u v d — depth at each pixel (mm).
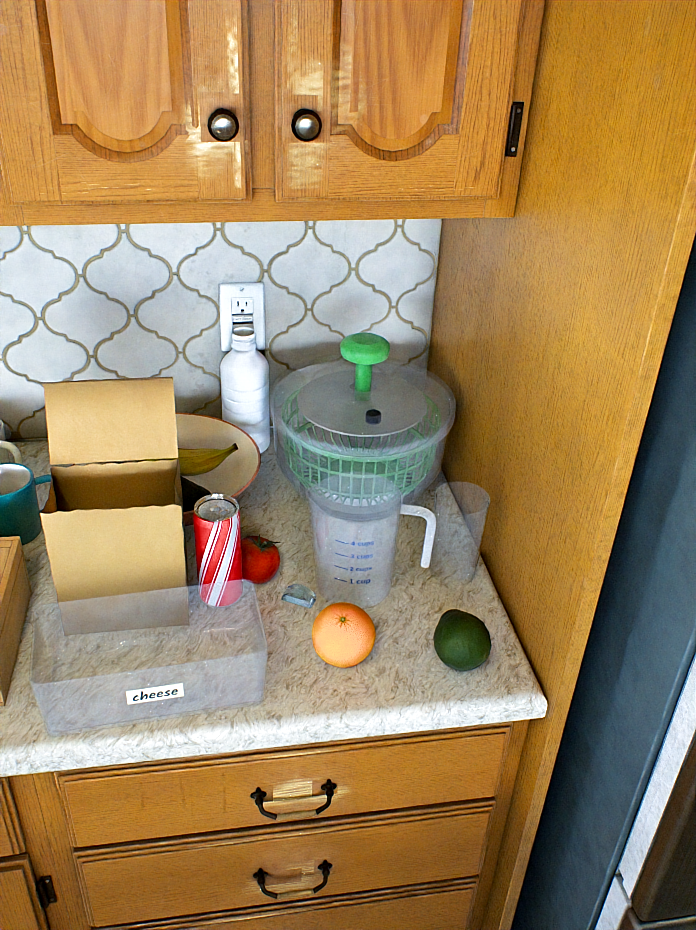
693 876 970
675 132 704
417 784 1119
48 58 873
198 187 963
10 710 997
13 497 1182
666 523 894
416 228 1362
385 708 1020
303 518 1311
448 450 1409
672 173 712
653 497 916
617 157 801
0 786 1002
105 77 889
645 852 990
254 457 1317
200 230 1310
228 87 911
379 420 1218
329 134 954
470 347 1263
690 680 878
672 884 973
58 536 1010
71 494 1090
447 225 1339
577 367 912
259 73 927
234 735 990
